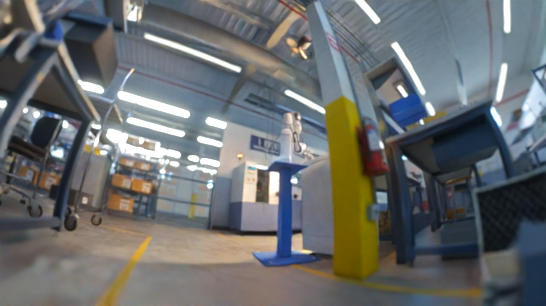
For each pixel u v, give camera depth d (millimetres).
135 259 702
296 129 2004
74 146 724
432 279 482
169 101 6161
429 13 2485
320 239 1331
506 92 3201
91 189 1843
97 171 1983
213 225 3289
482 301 181
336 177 1037
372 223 867
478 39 2485
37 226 326
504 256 253
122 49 3573
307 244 1433
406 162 7036
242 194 2978
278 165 1544
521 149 2643
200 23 2422
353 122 1090
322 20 1656
